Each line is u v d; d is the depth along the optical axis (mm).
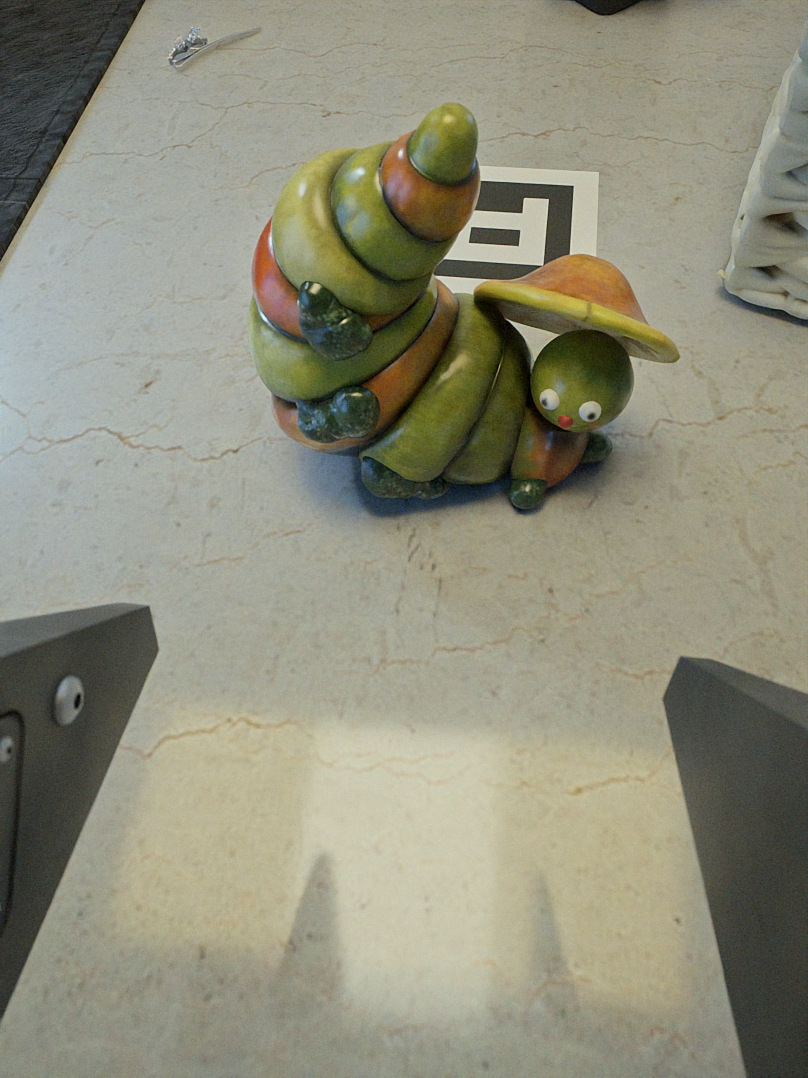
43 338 334
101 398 315
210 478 292
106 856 225
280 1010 204
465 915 213
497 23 449
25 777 91
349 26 454
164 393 315
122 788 235
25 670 88
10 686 85
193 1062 199
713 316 324
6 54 446
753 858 93
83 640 103
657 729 237
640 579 263
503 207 365
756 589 260
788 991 82
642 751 234
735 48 425
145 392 316
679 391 304
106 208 377
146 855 225
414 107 410
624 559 267
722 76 412
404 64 431
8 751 85
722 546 268
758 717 95
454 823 226
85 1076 198
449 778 232
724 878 101
